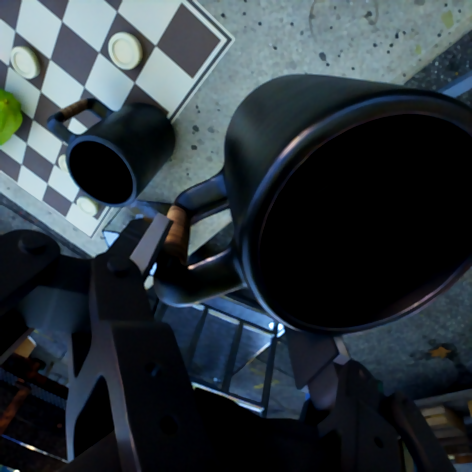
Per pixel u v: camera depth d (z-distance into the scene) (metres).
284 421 0.058
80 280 0.064
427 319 1.561
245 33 0.257
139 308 0.061
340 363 0.094
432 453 0.071
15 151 0.413
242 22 0.251
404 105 0.059
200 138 0.339
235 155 0.103
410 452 0.073
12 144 0.405
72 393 0.058
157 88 0.309
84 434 0.054
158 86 0.307
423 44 0.230
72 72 0.314
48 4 0.268
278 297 0.091
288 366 2.276
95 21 0.273
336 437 0.066
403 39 0.232
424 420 0.082
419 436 0.074
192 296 0.094
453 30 0.218
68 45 0.294
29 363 1.908
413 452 0.072
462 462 2.156
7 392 1.480
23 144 0.400
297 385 0.100
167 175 0.385
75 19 0.274
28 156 0.414
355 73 0.259
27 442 1.415
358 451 0.052
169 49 0.279
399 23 0.225
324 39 0.246
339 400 0.074
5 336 0.057
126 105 0.329
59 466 1.440
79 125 0.360
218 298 1.327
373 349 1.871
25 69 0.312
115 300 0.059
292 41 0.253
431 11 0.213
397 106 0.059
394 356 1.880
